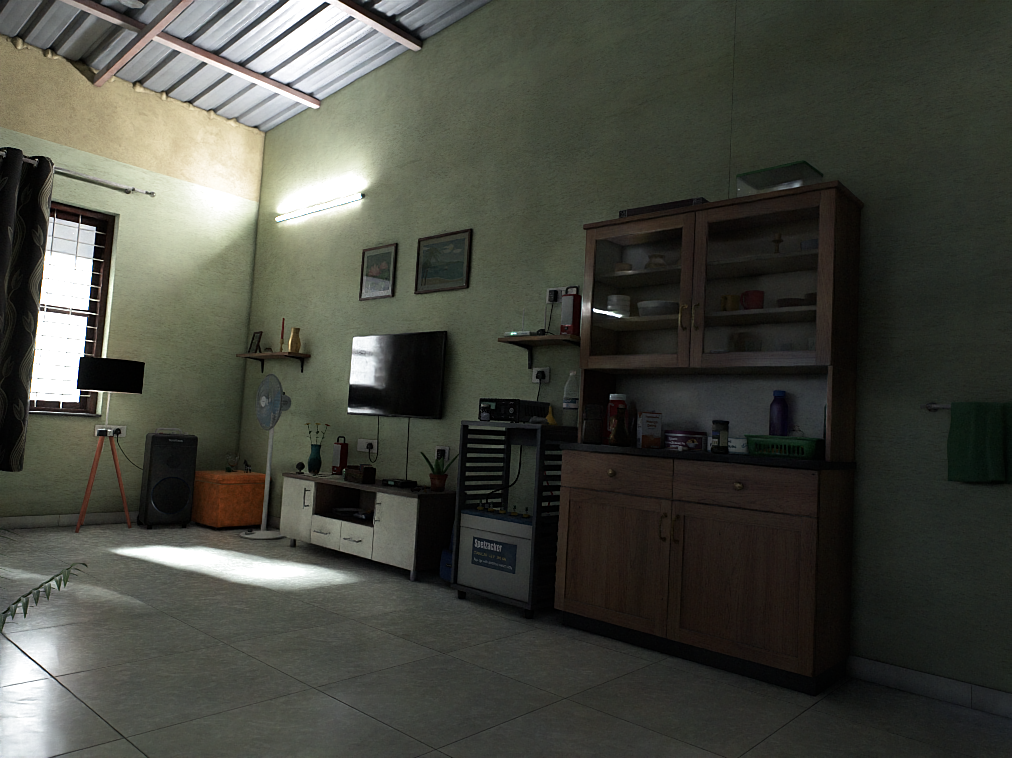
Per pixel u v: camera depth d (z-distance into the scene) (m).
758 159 3.335
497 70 4.543
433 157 4.880
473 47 4.712
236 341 6.253
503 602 3.536
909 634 2.756
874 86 3.024
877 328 2.930
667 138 3.671
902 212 2.907
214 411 6.105
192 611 3.245
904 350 2.857
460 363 4.524
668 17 3.733
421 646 2.936
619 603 3.140
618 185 3.846
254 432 6.108
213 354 6.100
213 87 5.708
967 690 2.610
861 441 2.931
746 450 3.088
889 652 2.795
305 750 1.965
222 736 2.020
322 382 5.508
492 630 3.226
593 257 3.517
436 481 4.293
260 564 4.334
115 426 5.515
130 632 2.893
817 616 2.613
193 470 5.499
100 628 2.922
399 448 4.839
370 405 4.979
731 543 2.830
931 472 2.756
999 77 2.726
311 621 3.199
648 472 3.094
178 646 2.758
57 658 2.553
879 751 2.180
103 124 5.466
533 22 4.372
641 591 3.074
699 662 2.927
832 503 2.739
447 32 4.901
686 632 2.913
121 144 5.561
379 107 5.342
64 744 1.917
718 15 3.541
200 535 5.204
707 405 3.375
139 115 5.661
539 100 4.281
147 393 5.699
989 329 2.674
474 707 2.334
